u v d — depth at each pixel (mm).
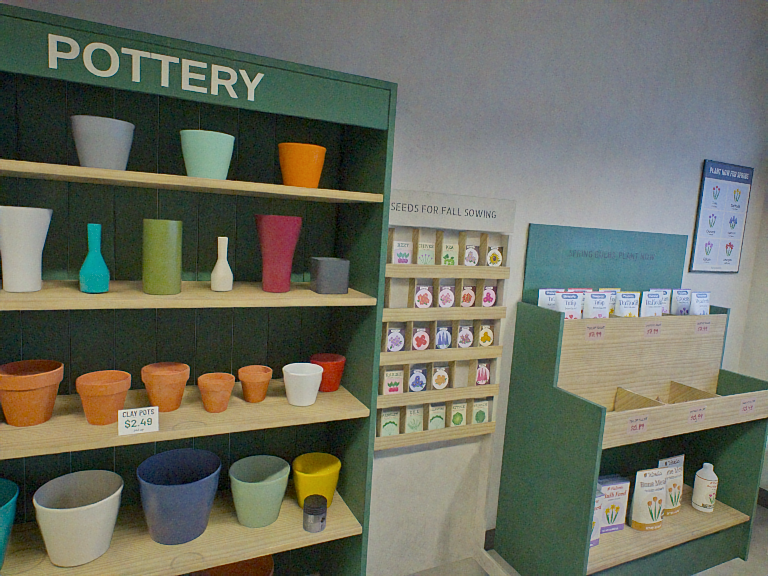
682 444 2655
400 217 1834
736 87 2662
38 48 1067
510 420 2246
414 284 1910
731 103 2662
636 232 2459
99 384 1264
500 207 2020
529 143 2127
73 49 1093
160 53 1165
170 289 1306
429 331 1996
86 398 1275
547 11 2075
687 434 2632
